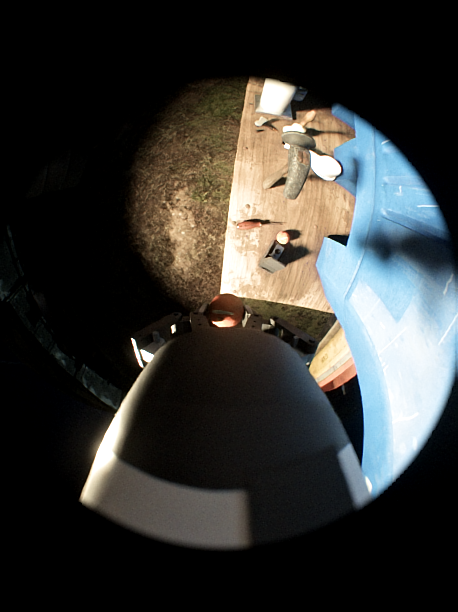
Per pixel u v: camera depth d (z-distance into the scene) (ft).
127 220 2.427
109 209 1.975
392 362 0.212
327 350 2.319
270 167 0.646
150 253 3.249
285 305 4.176
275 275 1.544
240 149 0.508
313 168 0.454
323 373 2.148
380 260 0.336
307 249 1.244
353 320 0.693
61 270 3.119
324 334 2.353
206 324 0.309
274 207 0.993
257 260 1.444
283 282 1.594
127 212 2.254
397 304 0.230
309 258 1.314
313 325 4.679
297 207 0.931
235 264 1.507
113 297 4.508
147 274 3.770
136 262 3.445
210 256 3.332
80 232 2.096
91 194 1.154
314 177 0.577
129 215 2.331
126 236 2.812
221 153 1.275
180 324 0.403
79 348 7.580
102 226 2.320
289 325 0.360
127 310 4.940
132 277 3.852
